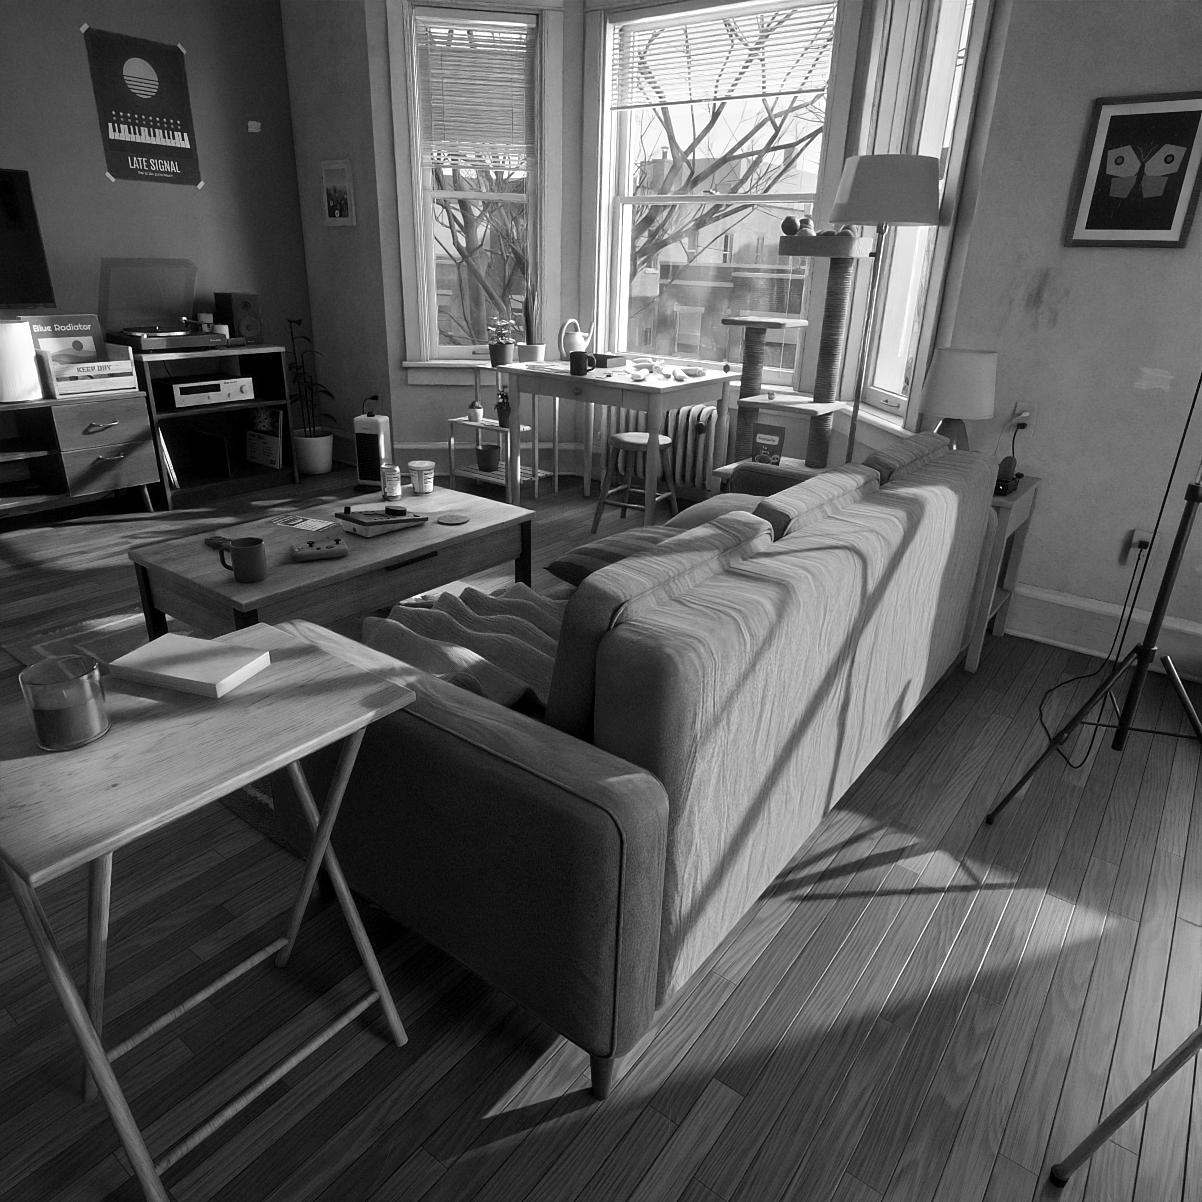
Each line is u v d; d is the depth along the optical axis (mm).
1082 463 2740
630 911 1085
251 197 4481
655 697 1072
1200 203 2374
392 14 4021
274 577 2122
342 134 4348
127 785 927
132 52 3870
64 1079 1306
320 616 2183
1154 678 2725
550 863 1111
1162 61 2336
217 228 4379
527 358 4290
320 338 4945
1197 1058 1404
